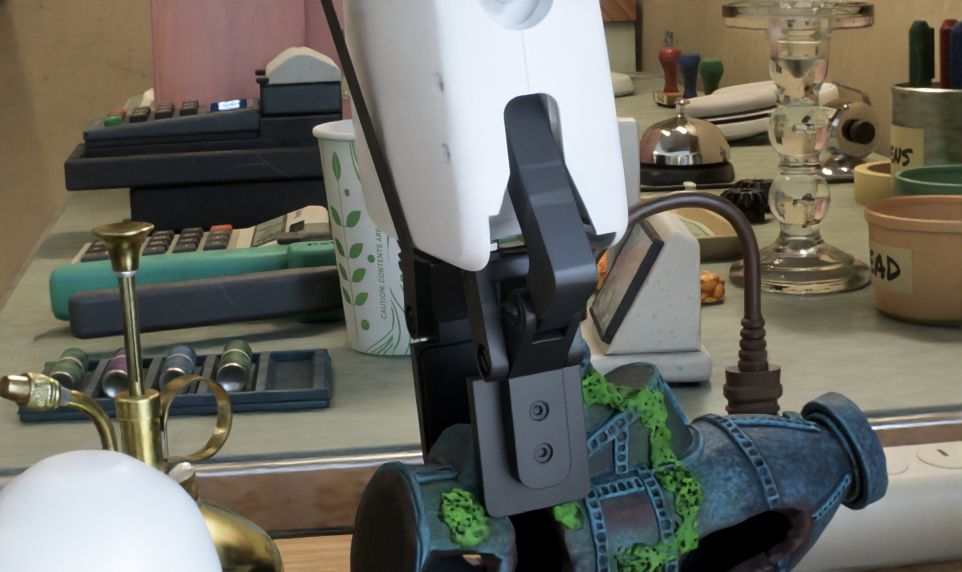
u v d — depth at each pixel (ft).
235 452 2.432
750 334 2.098
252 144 4.061
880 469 1.841
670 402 1.777
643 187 4.607
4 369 2.940
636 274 2.664
